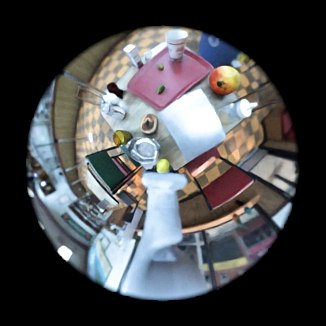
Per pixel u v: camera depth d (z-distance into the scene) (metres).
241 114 0.071
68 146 1.254
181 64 0.118
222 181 0.366
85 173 2.091
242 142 0.704
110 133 1.082
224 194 0.299
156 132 0.279
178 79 0.160
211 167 1.012
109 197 0.649
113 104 0.241
